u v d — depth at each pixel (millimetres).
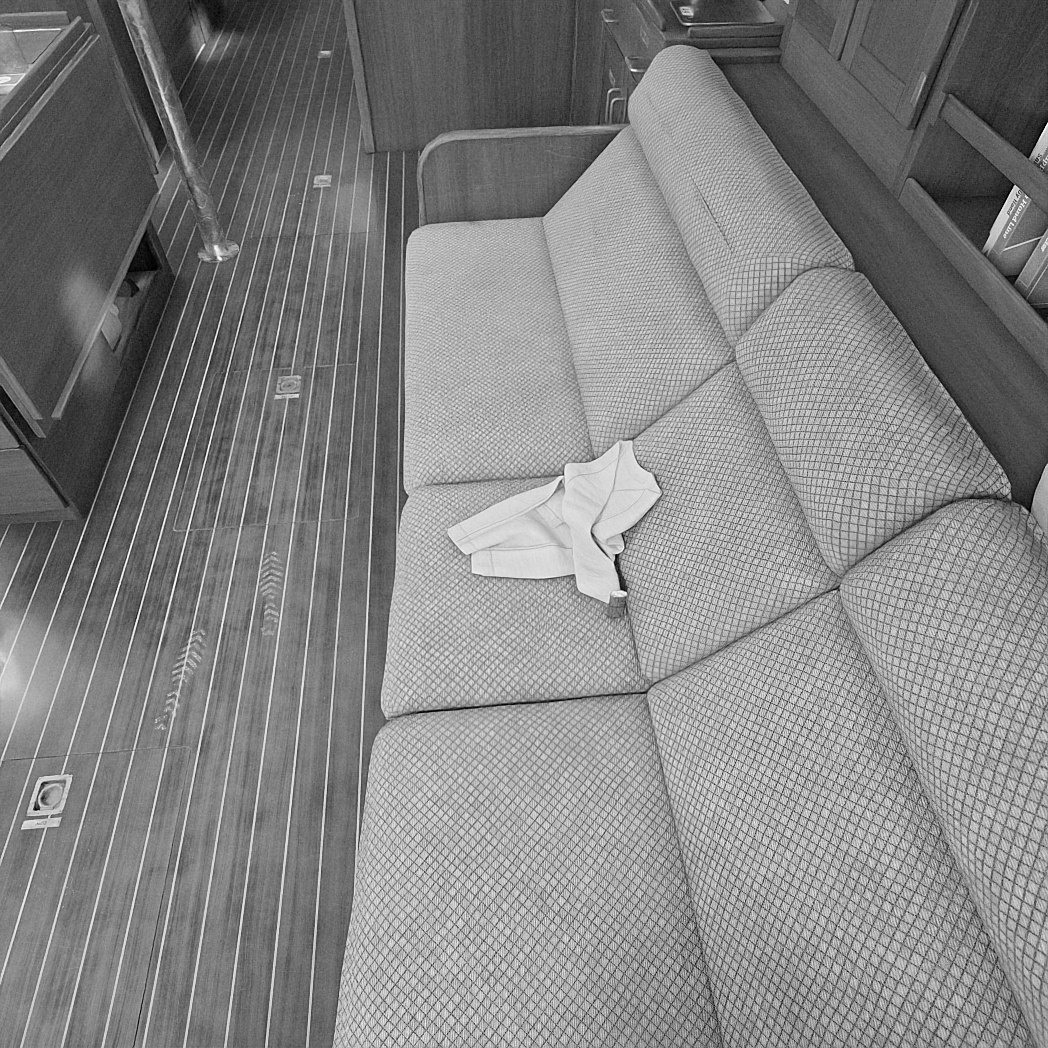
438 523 1238
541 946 838
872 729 778
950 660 683
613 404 1317
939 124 1135
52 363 1574
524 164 1774
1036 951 566
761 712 872
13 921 1223
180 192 2824
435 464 1333
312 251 2549
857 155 1350
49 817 1332
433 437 1373
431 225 1862
